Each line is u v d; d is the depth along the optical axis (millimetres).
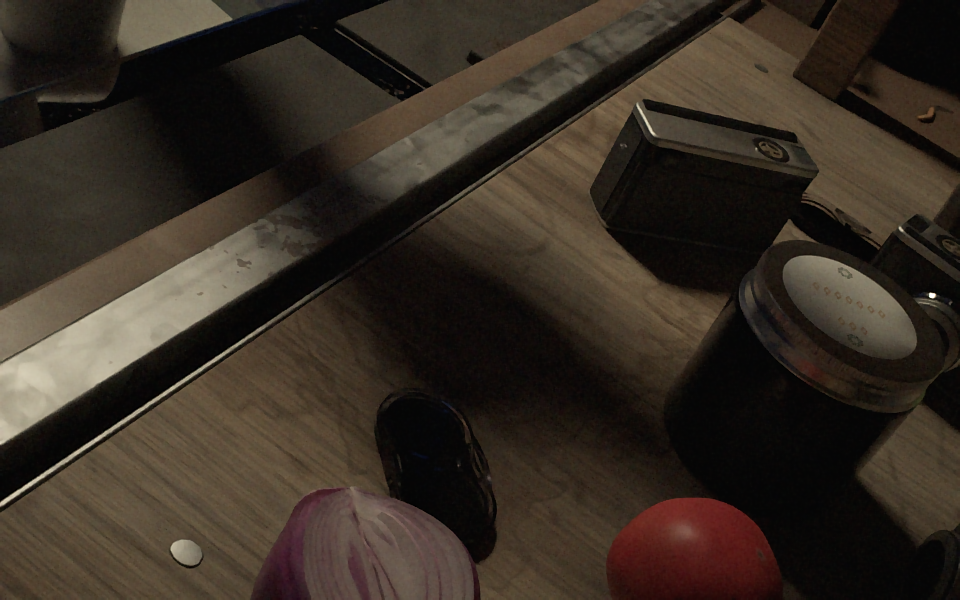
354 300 543
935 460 622
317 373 499
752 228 694
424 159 653
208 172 711
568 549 478
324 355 509
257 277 530
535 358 561
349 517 390
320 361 505
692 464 540
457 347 545
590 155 726
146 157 700
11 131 678
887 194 846
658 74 852
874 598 525
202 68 799
